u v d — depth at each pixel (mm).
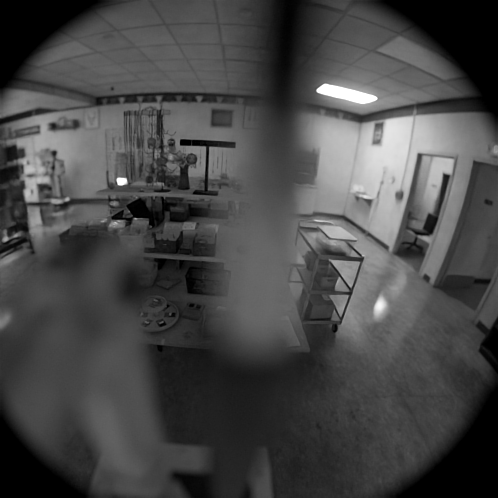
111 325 133
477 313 2195
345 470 999
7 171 2549
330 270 2148
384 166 4506
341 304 2608
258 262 74
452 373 1586
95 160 5822
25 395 74
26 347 85
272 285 77
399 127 3927
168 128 5568
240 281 80
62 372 100
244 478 155
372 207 5092
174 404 1382
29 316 90
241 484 165
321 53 50
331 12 1446
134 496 158
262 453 137
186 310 1556
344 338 2085
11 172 2547
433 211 5896
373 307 2576
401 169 3991
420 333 2136
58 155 5670
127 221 1867
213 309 1606
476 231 2673
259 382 85
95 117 5297
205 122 5536
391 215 4358
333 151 5858
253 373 88
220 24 1929
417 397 1423
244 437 109
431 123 3022
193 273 2038
